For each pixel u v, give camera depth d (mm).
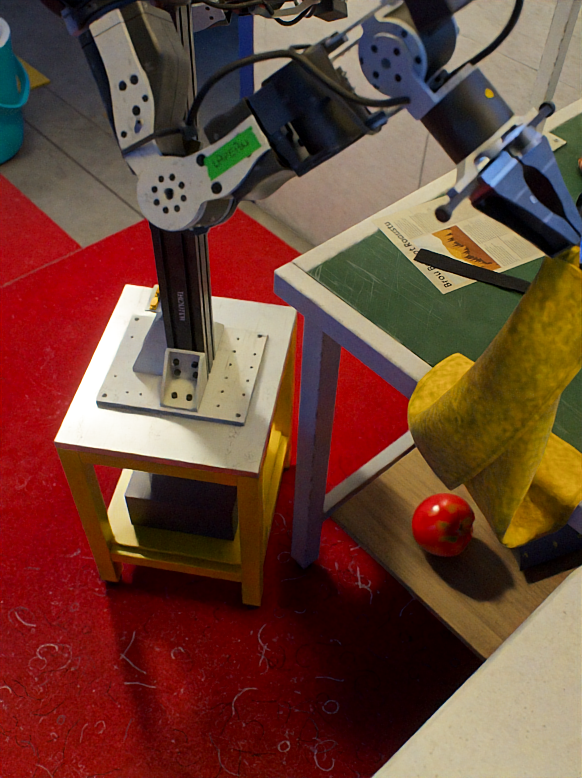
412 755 623
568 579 729
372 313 943
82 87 2783
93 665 1426
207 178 617
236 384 1240
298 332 2002
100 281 2110
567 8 1040
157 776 1307
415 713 1385
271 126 600
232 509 1358
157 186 632
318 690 1407
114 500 1498
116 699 1387
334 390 1157
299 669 1431
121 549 1430
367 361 931
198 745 1340
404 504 1445
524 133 583
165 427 1192
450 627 1296
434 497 1343
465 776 614
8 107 2271
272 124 600
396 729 1366
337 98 577
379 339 913
